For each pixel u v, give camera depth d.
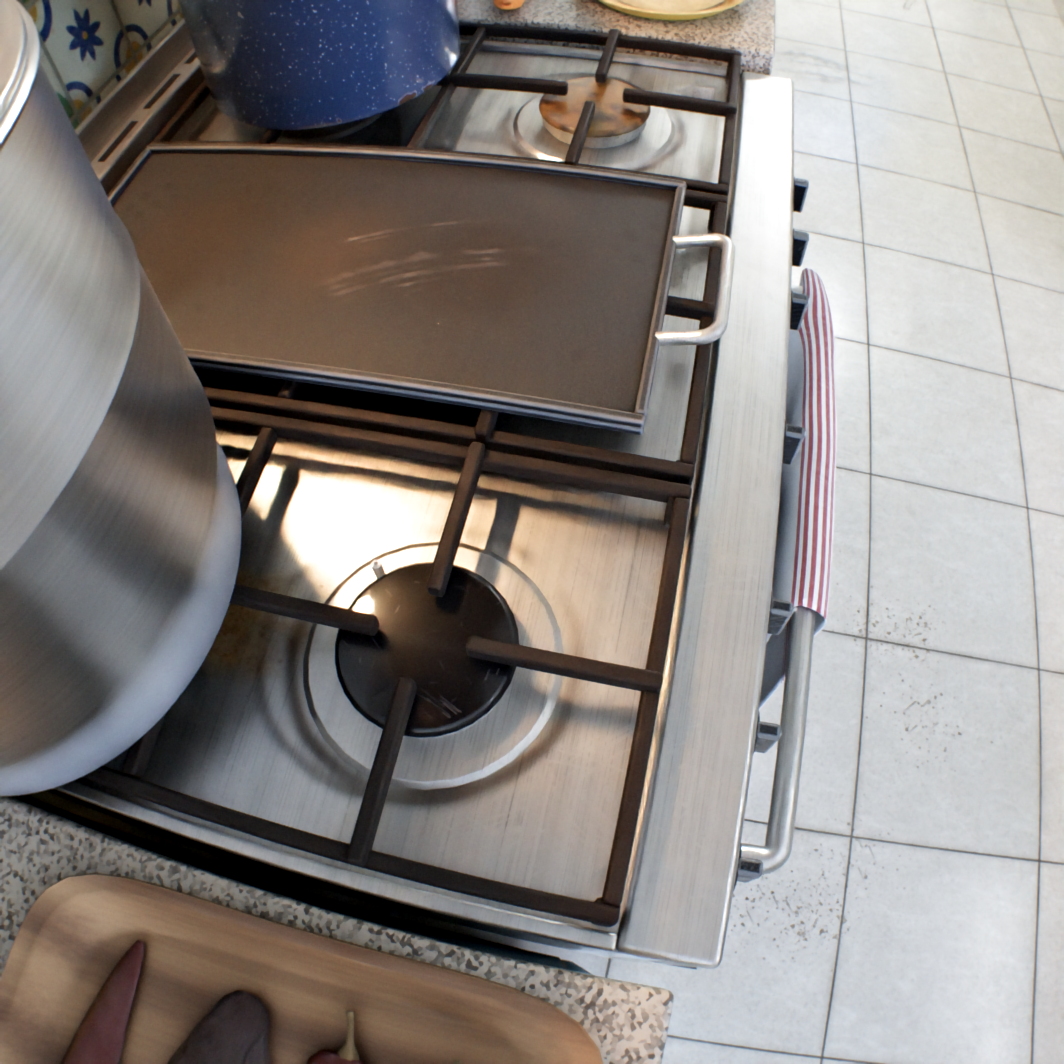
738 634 0.432
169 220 0.556
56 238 0.224
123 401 0.276
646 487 0.446
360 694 0.405
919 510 1.488
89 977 0.331
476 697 0.403
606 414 0.447
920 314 1.733
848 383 1.635
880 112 2.141
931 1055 1.038
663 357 0.534
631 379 0.467
